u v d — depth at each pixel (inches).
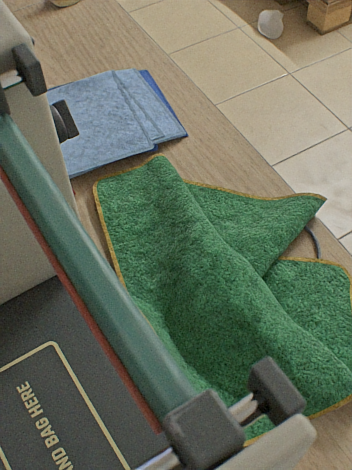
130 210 23.21
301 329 19.58
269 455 7.55
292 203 22.68
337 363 18.71
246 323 19.19
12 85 12.73
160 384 8.95
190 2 91.80
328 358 18.78
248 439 18.02
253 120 75.89
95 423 17.62
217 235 21.11
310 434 7.72
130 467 16.84
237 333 19.26
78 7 31.98
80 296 10.21
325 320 20.44
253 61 82.90
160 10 90.59
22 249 18.33
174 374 9.06
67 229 10.67
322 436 18.27
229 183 24.36
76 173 23.89
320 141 73.63
